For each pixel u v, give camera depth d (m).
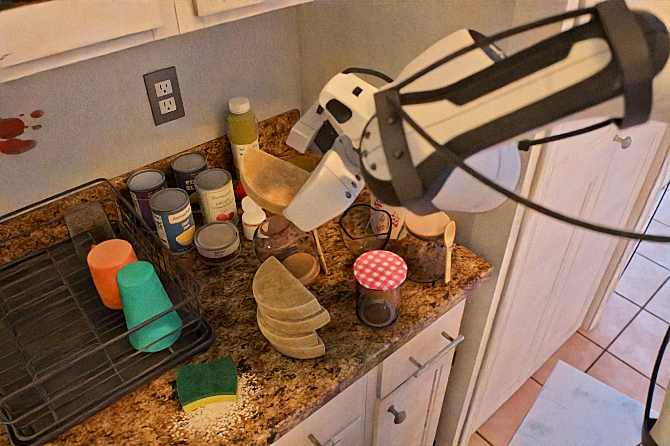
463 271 0.976
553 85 0.358
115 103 0.993
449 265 0.912
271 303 0.776
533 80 0.366
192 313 0.865
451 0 0.830
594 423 0.789
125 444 0.711
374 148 0.436
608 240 1.634
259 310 0.840
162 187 1.034
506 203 0.922
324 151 0.632
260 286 0.809
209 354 0.833
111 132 1.017
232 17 0.738
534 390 1.794
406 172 0.416
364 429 1.077
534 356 1.689
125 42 0.656
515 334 1.425
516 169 0.499
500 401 1.683
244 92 1.181
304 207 0.580
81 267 0.990
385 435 1.123
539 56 0.365
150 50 0.988
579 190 1.192
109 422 0.737
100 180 1.010
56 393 0.769
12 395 0.628
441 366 1.148
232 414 0.748
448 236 0.881
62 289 0.913
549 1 0.704
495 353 1.238
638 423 0.786
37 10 0.558
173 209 0.955
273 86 1.227
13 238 0.949
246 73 1.159
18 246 0.978
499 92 0.380
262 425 0.734
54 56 0.607
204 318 0.872
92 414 0.741
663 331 1.985
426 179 0.417
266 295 0.791
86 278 0.936
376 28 0.991
